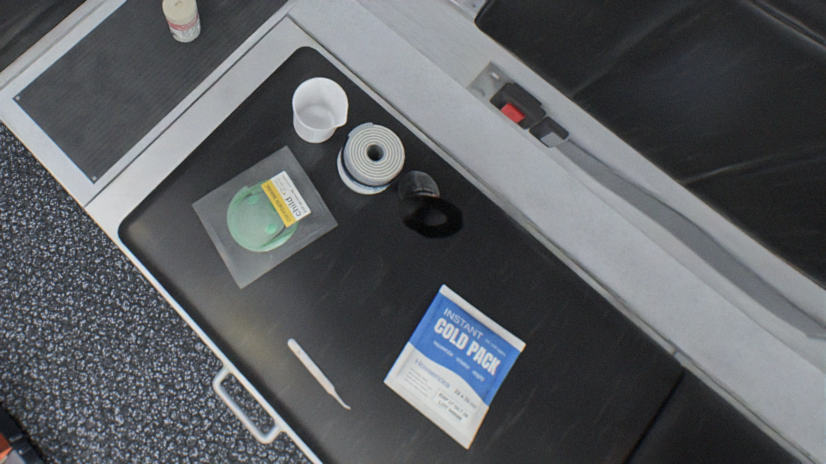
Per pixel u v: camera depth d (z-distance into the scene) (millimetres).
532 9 778
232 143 1060
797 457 955
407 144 1054
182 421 1339
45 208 1491
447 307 954
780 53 582
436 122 1119
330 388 924
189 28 1121
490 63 1011
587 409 920
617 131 829
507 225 1010
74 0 1178
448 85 1141
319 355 948
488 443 907
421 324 950
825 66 564
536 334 953
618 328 957
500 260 989
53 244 1463
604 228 1055
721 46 618
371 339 954
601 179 975
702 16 611
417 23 1098
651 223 1015
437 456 903
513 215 1064
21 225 1479
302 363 945
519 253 993
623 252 1042
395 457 904
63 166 1103
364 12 1192
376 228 1007
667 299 1018
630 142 826
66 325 1405
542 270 985
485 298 971
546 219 1061
